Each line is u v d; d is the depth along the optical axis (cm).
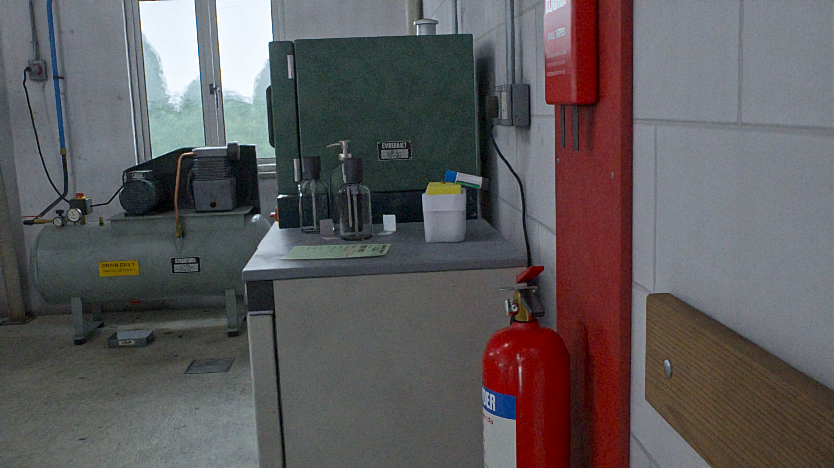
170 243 406.7
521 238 189.5
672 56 93.3
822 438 59.8
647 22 100.7
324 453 158.2
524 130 179.8
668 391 91.3
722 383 77.0
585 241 128.1
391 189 214.8
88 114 459.2
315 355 154.8
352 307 153.8
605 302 118.9
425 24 231.0
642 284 107.7
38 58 452.1
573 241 135.5
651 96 100.8
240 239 409.0
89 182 465.5
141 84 464.0
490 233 182.4
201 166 412.6
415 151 213.6
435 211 170.9
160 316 464.3
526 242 180.8
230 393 332.5
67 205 466.8
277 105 209.1
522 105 171.7
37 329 444.9
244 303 483.8
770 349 73.7
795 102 67.2
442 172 215.0
